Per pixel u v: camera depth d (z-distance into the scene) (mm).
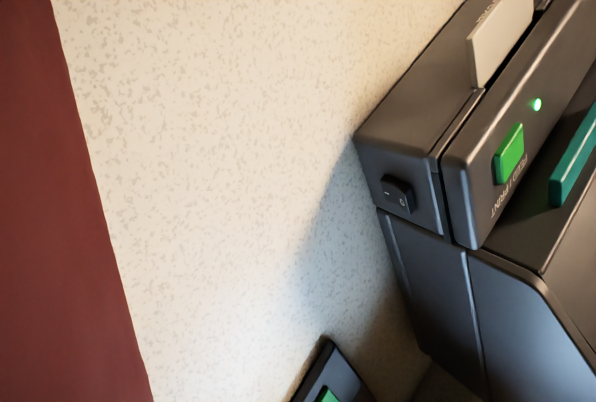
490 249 214
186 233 197
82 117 155
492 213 211
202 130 190
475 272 222
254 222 224
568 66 234
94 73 155
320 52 227
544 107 225
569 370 202
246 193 216
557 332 193
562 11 222
